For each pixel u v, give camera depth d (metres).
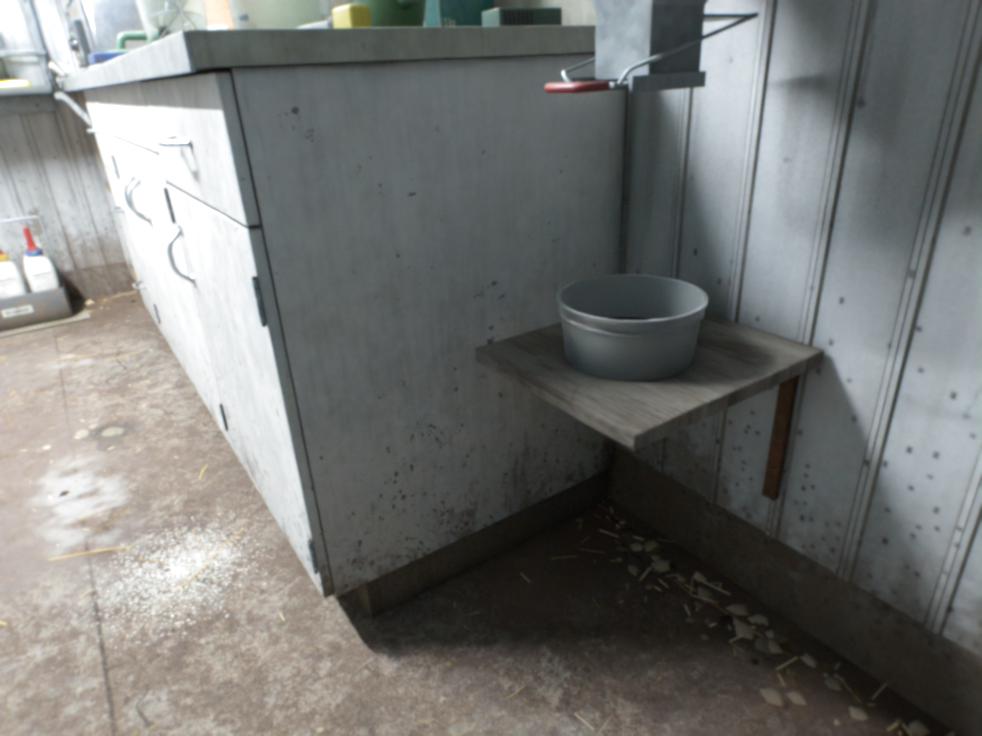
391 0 0.950
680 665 0.991
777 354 0.862
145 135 1.258
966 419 0.753
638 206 1.086
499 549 1.232
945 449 0.782
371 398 0.948
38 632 1.116
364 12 0.798
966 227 0.701
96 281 2.922
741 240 0.933
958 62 0.663
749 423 1.017
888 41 0.714
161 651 1.065
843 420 0.883
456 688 0.973
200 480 1.525
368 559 1.045
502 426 1.116
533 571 1.193
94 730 0.939
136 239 2.018
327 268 0.844
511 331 1.057
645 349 0.786
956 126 0.679
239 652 1.055
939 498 0.804
